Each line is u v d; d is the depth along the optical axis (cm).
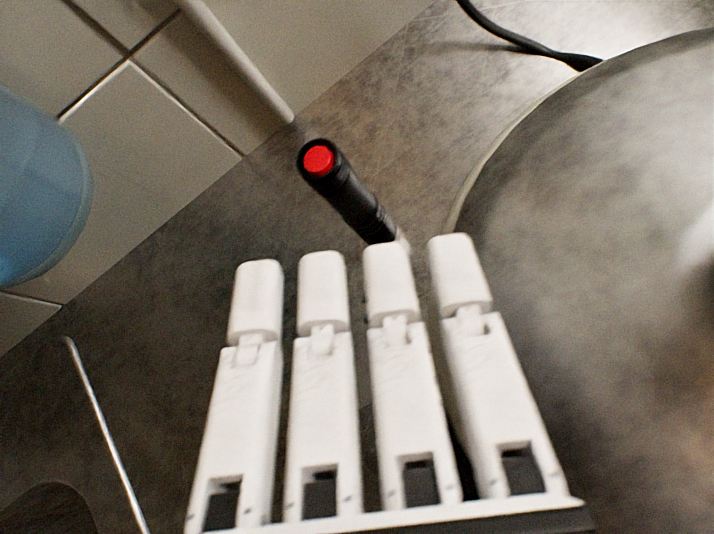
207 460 11.4
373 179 38.8
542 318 17.5
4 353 45.9
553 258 17.8
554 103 20.4
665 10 35.0
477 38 39.0
